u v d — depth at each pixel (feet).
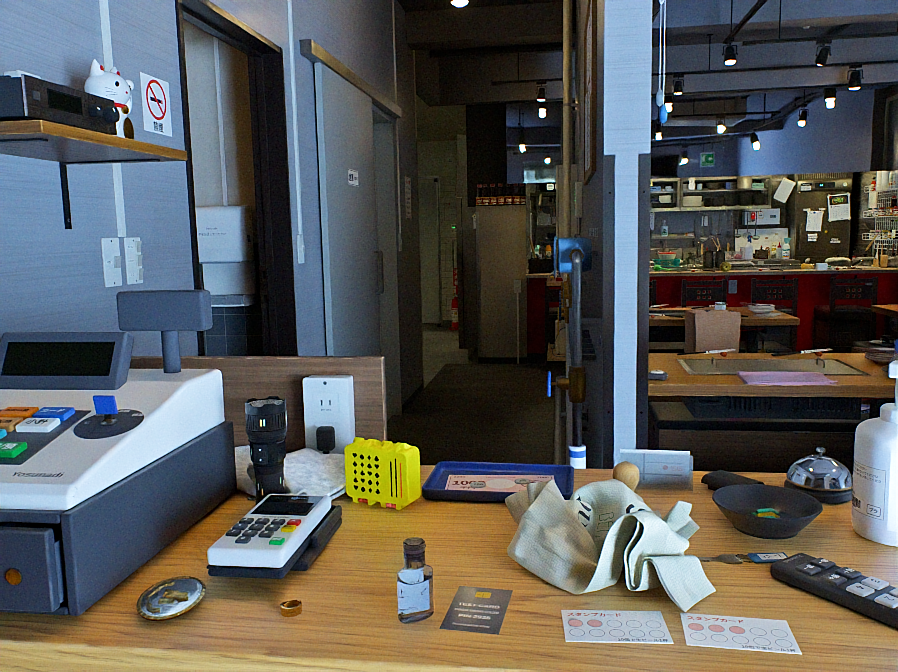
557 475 3.621
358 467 3.329
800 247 30.411
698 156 22.597
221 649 2.190
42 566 2.303
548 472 3.668
